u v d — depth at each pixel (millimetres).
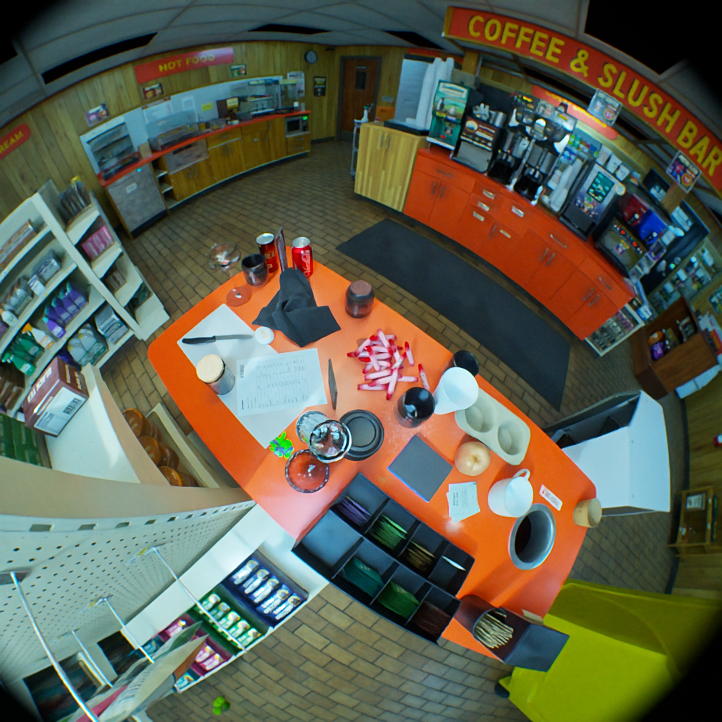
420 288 1935
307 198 2595
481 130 1229
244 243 2132
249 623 425
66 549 101
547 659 154
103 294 1086
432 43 1311
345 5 628
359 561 349
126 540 192
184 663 94
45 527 71
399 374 560
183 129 1821
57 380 223
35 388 210
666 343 1355
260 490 463
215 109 2145
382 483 484
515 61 625
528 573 364
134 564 239
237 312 665
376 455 511
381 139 1763
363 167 2182
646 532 856
